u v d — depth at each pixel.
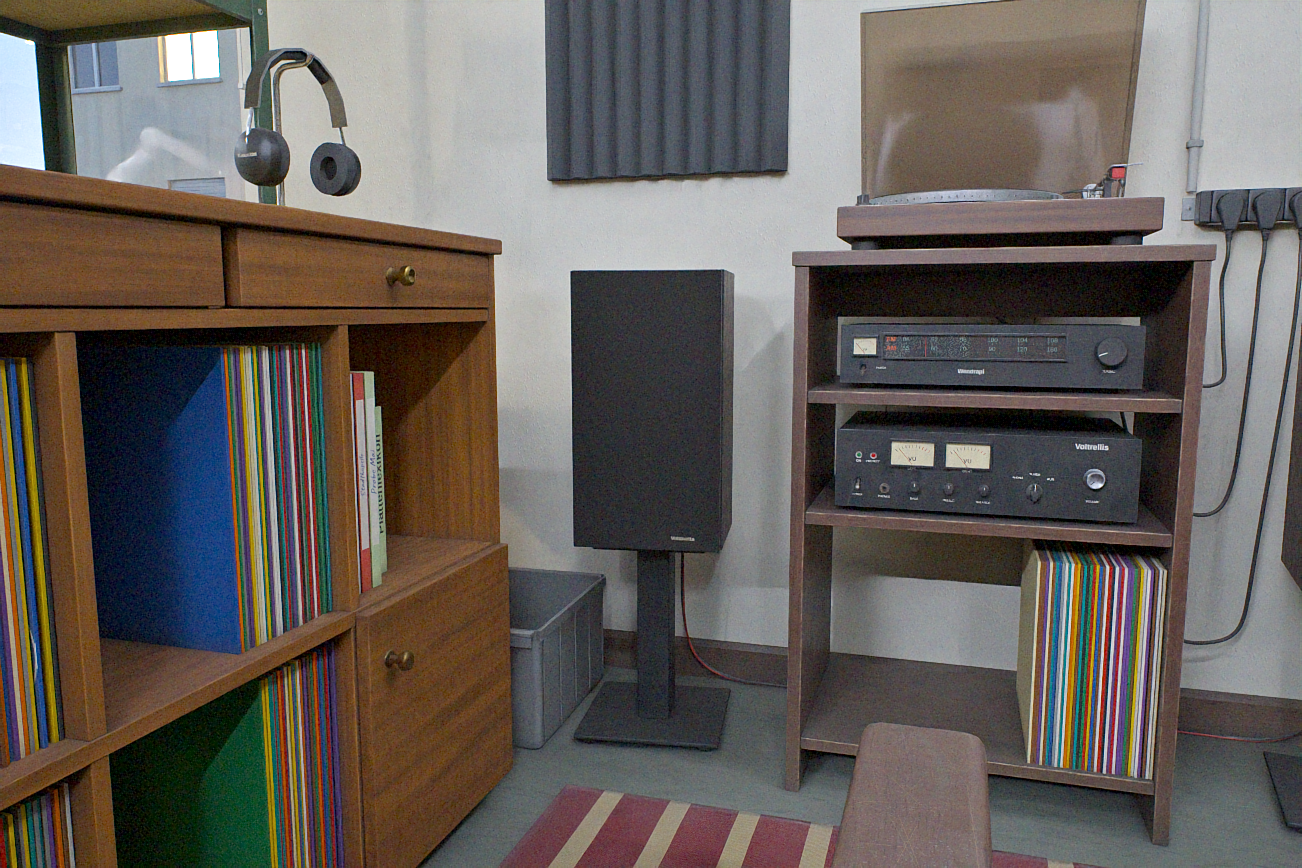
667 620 1.767
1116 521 1.442
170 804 1.083
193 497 0.987
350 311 1.108
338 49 2.134
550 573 2.054
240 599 0.993
